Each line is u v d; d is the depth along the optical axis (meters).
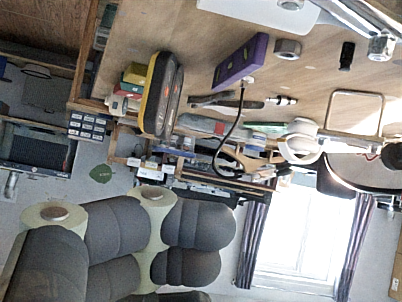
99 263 0.104
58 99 4.957
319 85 0.782
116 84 1.157
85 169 5.161
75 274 0.075
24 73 4.986
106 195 5.223
